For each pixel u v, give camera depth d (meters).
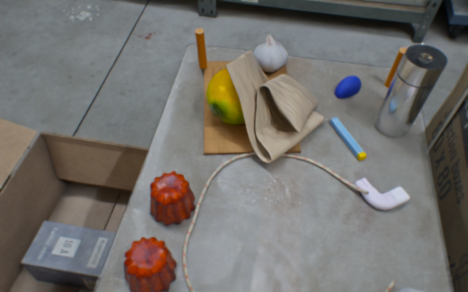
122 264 0.437
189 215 0.466
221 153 0.529
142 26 1.782
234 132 0.549
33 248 0.899
